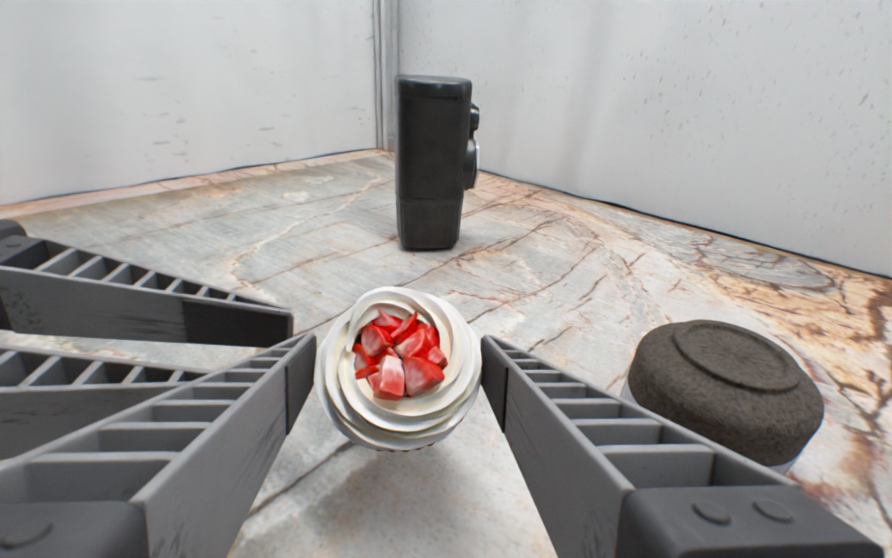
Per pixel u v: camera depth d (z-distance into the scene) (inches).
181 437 3.17
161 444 3.16
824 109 16.49
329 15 27.27
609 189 23.61
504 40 24.63
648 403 8.16
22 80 18.30
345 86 29.95
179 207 19.59
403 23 29.32
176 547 2.58
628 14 19.81
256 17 23.97
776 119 17.67
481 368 6.68
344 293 13.54
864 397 10.38
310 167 26.97
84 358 5.21
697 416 7.31
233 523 3.47
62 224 17.25
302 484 7.63
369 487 7.64
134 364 5.33
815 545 2.11
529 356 5.57
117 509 2.18
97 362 5.22
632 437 3.51
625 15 19.88
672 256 17.35
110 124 20.79
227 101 24.77
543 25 22.67
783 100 17.33
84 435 3.00
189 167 24.24
